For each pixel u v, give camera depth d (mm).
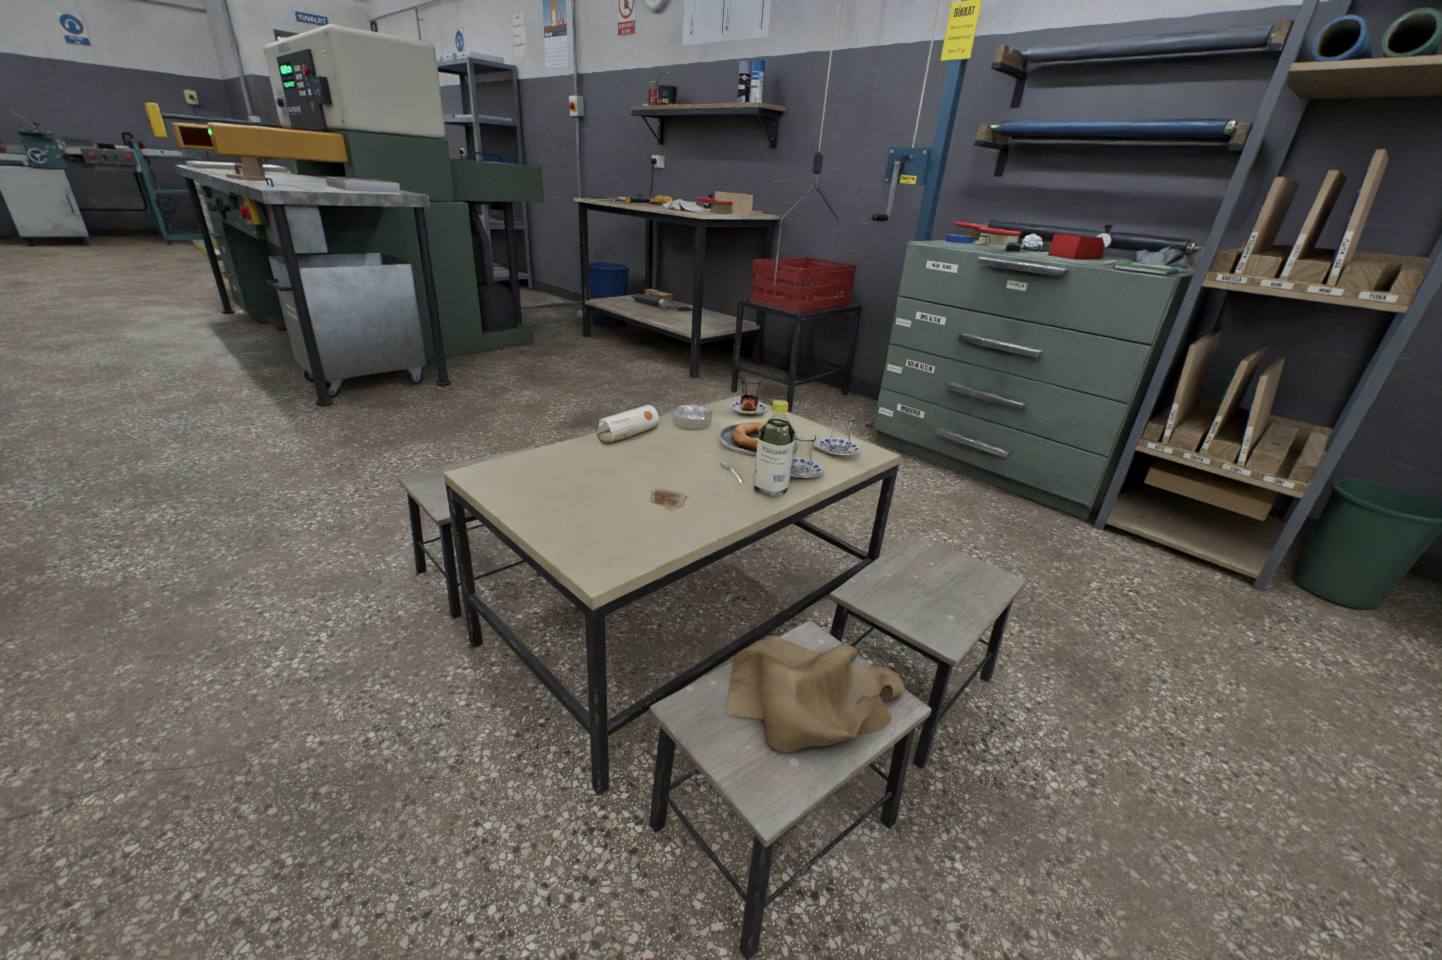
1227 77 2107
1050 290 2140
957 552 1473
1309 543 1971
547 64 4734
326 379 2854
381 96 2980
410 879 1017
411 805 1132
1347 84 1726
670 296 4328
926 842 1131
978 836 1149
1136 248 2326
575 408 3020
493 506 1191
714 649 1553
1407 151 1875
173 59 6800
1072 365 2155
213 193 3334
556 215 5205
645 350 4069
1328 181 1632
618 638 1566
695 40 3666
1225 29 2018
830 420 3100
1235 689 1546
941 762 1291
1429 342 1947
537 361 3688
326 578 1709
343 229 3067
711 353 4109
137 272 5248
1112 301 2019
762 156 3549
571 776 1206
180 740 1224
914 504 2335
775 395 3401
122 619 1516
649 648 1541
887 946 973
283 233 2513
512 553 1874
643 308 4056
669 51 3833
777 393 3435
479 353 3759
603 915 987
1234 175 1738
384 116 3017
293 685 1365
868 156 3093
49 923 931
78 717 1257
